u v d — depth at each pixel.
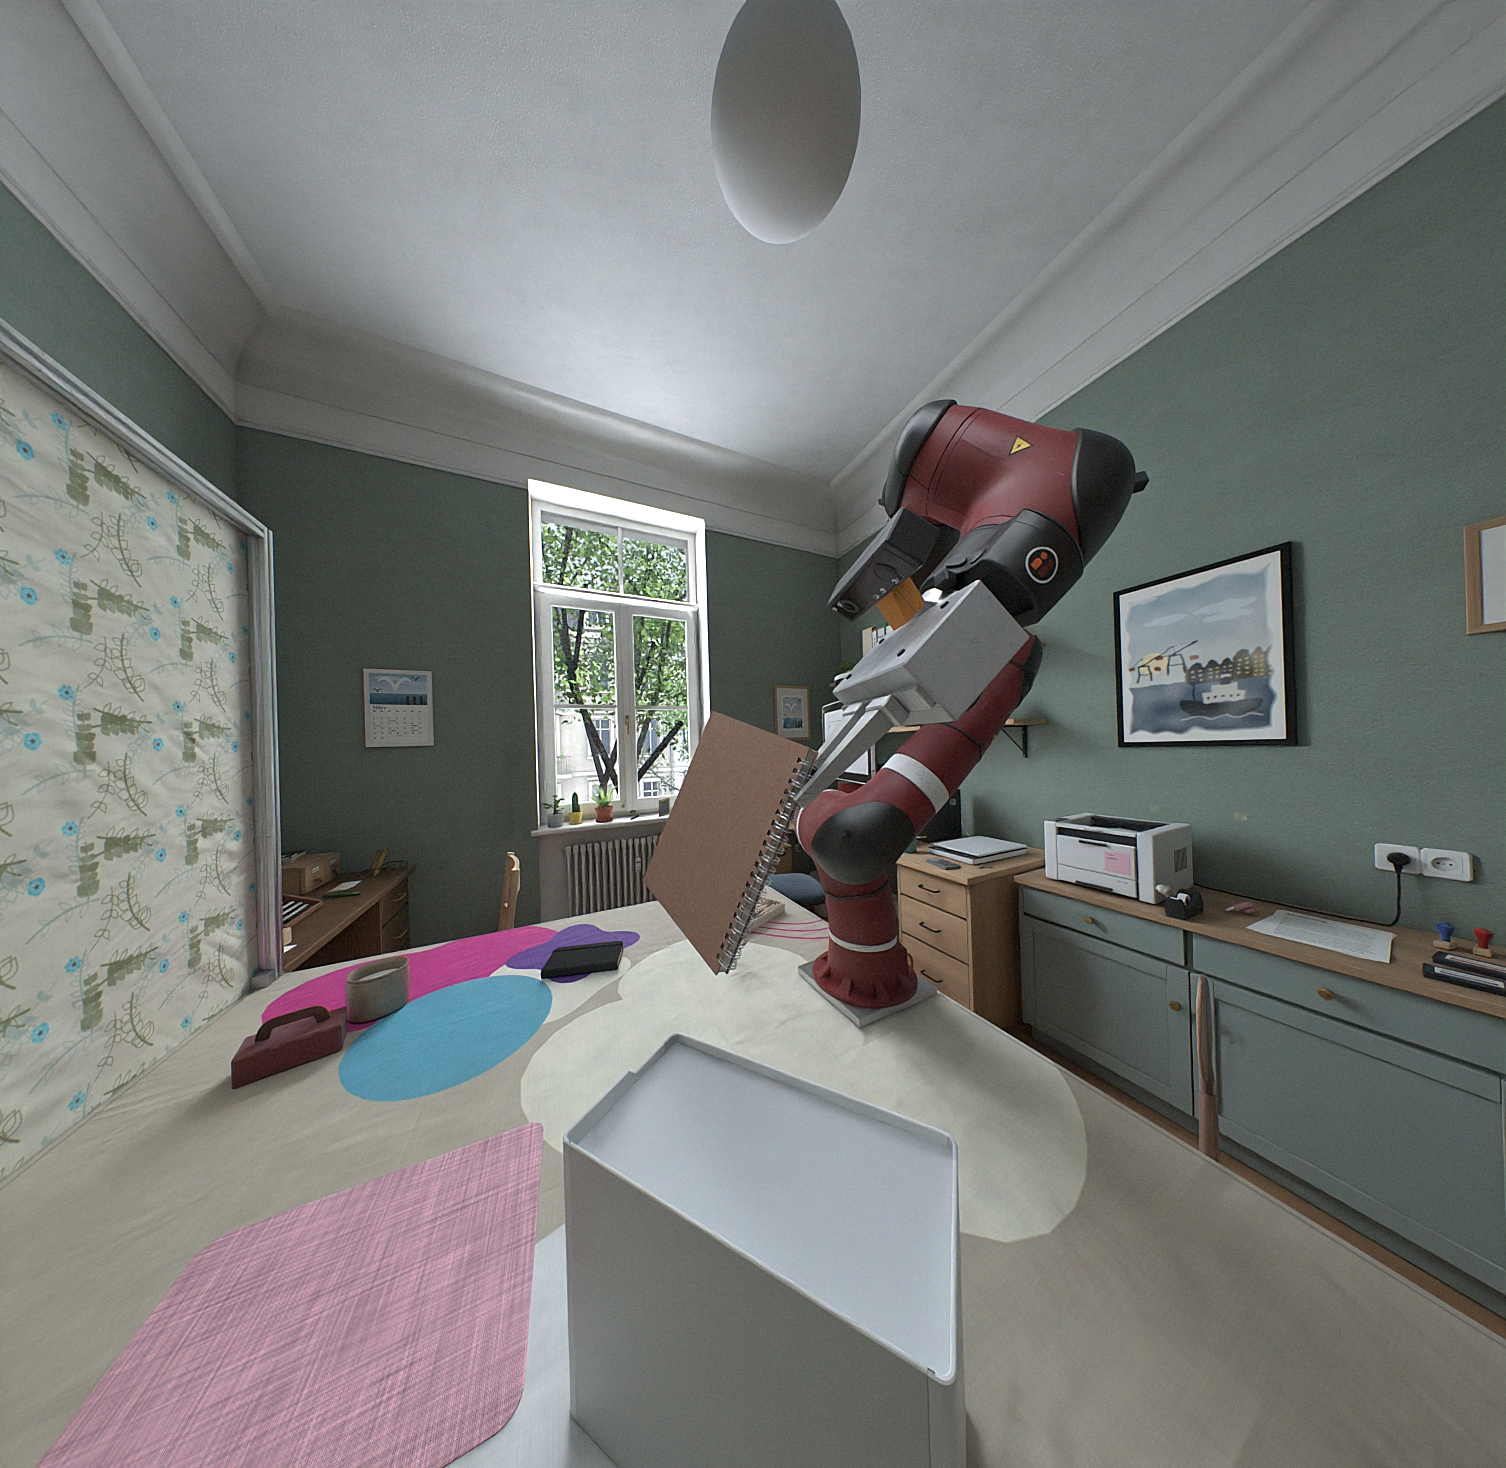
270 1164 0.497
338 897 1.754
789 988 0.826
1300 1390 0.302
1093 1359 0.321
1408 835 1.242
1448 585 1.177
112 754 0.621
